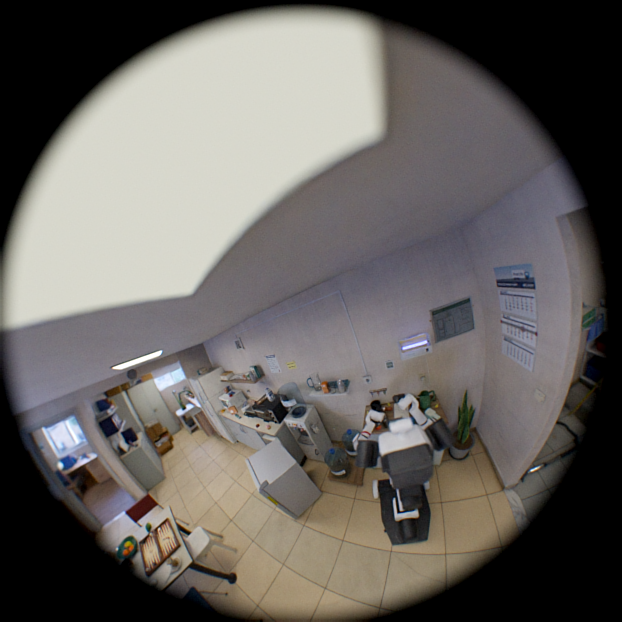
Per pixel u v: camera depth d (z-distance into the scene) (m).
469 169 0.123
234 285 0.515
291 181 0.155
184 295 0.348
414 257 0.924
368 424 0.851
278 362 1.849
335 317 1.362
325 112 0.063
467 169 0.125
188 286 0.318
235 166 0.102
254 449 1.970
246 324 1.995
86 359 0.249
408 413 0.976
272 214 0.230
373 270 1.111
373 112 0.060
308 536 0.493
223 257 0.300
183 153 0.060
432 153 0.112
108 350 0.352
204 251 0.227
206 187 0.111
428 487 0.525
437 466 0.697
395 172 0.172
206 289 0.424
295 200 0.212
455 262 0.756
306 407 1.622
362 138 0.097
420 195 0.254
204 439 2.394
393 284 1.056
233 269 0.386
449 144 0.082
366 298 1.190
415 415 0.672
